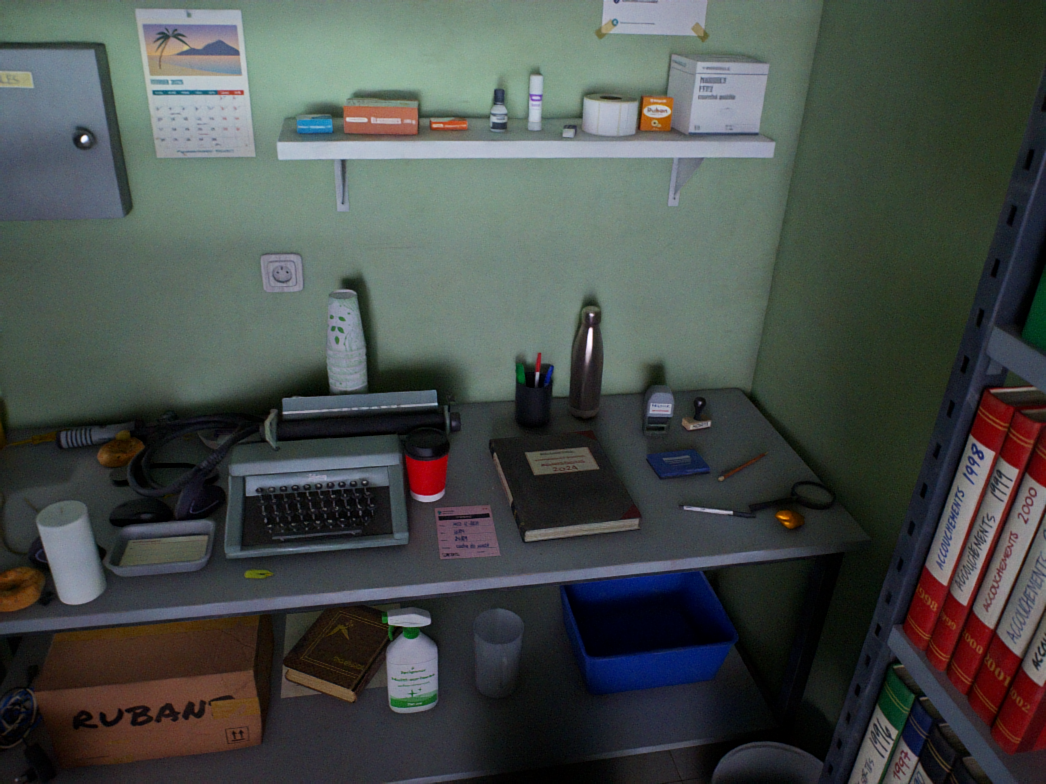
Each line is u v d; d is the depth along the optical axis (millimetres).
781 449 1796
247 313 1735
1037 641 745
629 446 1784
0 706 1752
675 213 1809
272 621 2013
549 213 1756
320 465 1505
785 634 1957
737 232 1858
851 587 1674
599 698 1844
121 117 1514
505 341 1878
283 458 1495
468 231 1741
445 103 1611
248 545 1409
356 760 1678
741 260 1893
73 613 1284
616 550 1474
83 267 1627
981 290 777
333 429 1576
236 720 1648
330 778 1639
